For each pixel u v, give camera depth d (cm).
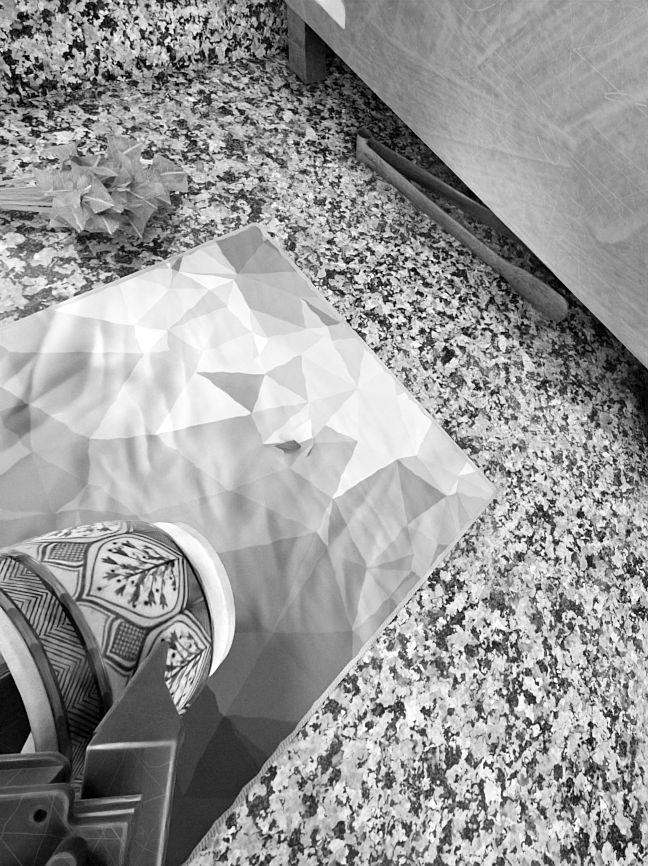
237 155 49.6
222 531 33.3
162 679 17.0
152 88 49.7
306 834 27.8
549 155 34.3
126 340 37.0
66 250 38.7
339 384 41.6
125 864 12.1
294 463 37.1
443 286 51.4
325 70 61.4
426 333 47.6
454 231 54.4
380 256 50.2
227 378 38.4
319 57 58.0
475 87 35.4
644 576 43.7
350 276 47.6
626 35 28.1
